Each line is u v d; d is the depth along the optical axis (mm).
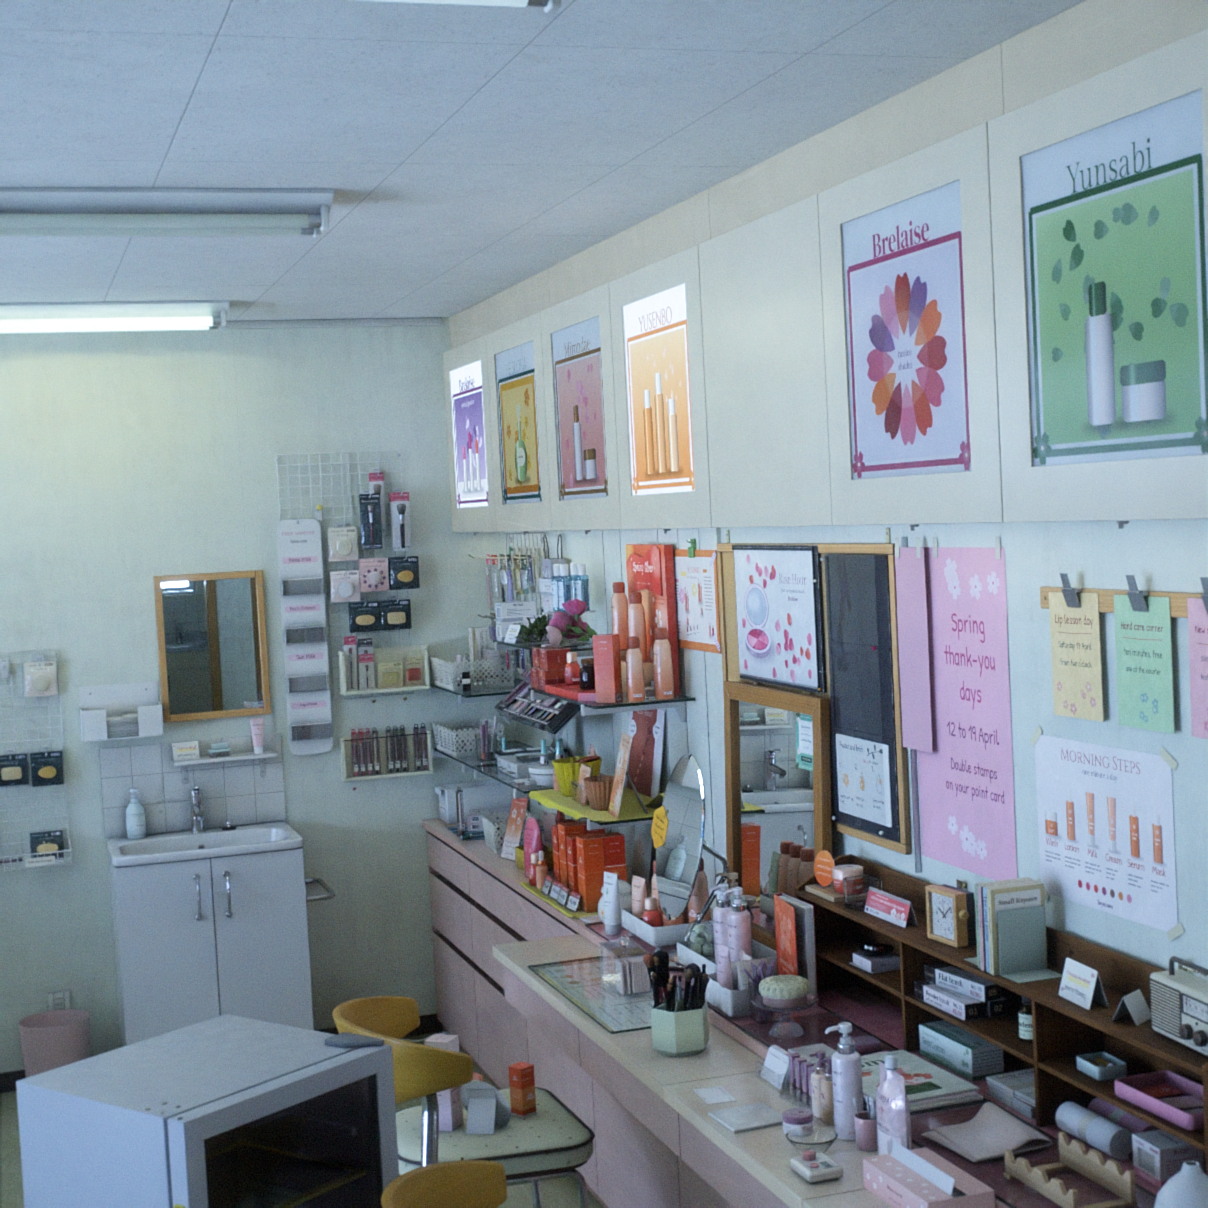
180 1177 2985
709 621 4666
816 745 4016
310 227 3888
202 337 6173
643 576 5028
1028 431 2819
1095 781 3071
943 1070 3286
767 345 3743
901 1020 3691
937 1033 3394
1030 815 3279
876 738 3804
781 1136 3128
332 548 6281
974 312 2950
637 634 4953
